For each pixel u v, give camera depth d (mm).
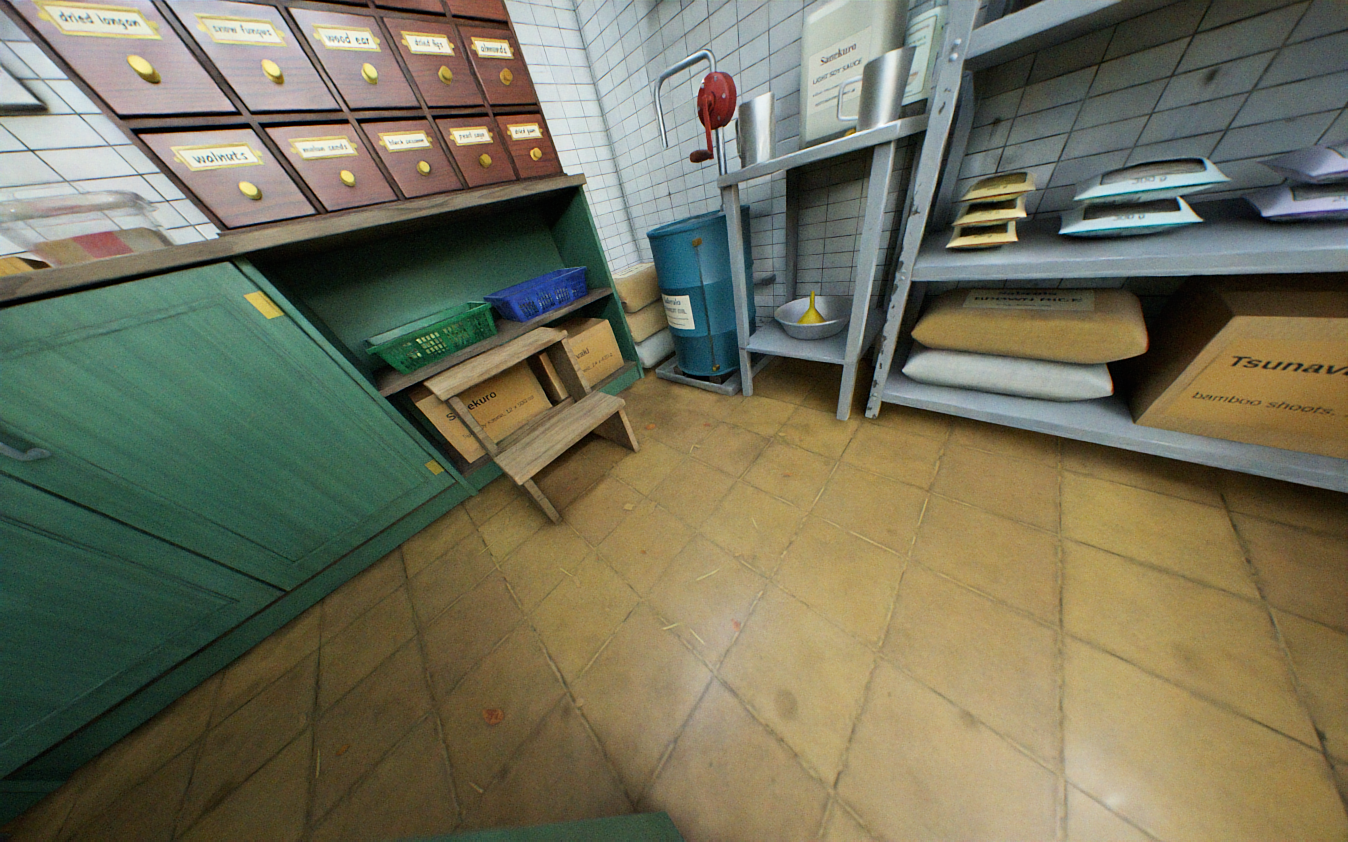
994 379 722
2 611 519
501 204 925
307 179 666
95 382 521
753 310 1202
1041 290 701
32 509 514
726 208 802
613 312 1322
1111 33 555
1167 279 661
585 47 1210
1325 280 486
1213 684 397
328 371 716
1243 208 517
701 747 458
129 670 629
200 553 655
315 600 845
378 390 818
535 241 1257
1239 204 533
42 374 489
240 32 567
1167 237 497
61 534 538
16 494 502
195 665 719
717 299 1073
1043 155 673
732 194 771
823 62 681
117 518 573
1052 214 710
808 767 419
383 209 698
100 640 595
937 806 372
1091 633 459
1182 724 379
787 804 399
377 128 716
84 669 591
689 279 1040
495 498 1027
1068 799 356
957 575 555
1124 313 570
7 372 470
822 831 377
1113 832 335
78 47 478
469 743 524
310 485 745
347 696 631
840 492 745
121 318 523
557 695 550
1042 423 664
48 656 560
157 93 530
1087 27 500
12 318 464
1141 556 517
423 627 715
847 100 690
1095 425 624
